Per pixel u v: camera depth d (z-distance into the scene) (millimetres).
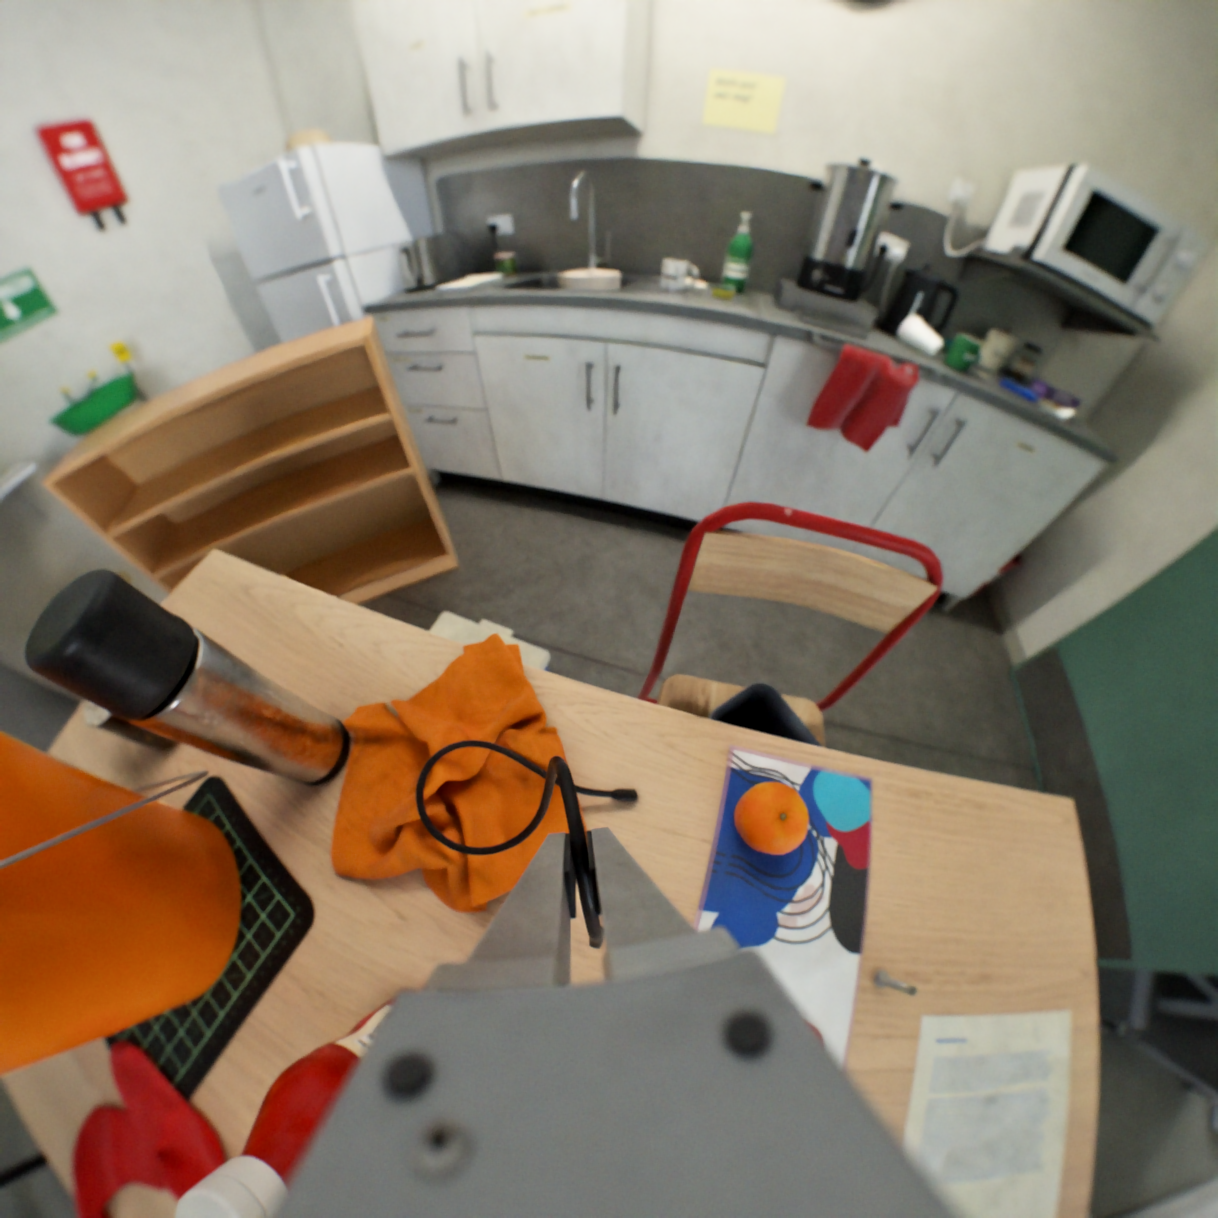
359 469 1045
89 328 604
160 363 880
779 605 1350
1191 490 497
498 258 1135
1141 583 660
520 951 63
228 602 430
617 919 73
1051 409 716
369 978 208
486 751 312
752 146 746
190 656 164
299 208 698
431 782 263
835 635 1270
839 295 820
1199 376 427
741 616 1318
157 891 148
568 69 547
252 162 794
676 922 69
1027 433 709
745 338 873
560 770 150
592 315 945
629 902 80
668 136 786
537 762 301
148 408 616
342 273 919
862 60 450
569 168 926
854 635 1270
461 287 994
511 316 1003
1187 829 364
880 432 842
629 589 1385
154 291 747
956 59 348
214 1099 118
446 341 1105
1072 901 204
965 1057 149
